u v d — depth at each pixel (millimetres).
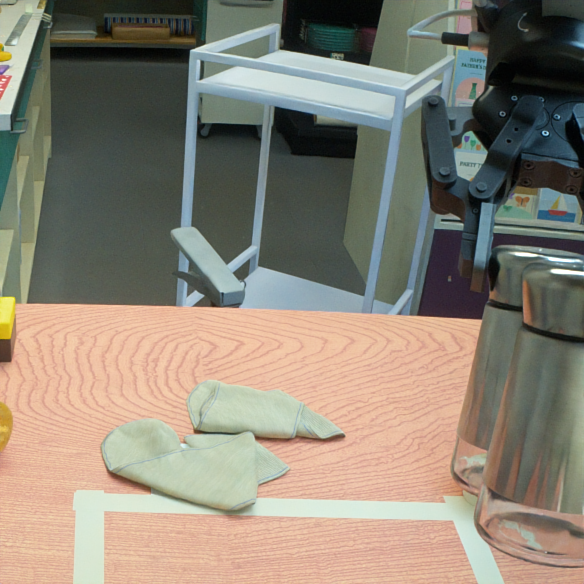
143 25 5770
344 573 799
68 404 1017
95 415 999
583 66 381
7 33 2235
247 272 3140
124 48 6164
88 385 1048
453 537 834
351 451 945
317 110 1842
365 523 853
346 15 4134
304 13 4144
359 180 3116
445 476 909
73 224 3483
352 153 4187
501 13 417
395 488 894
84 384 1050
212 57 1910
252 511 868
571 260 352
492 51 416
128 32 5638
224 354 1103
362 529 846
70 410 1008
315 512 866
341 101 1880
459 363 1091
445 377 1064
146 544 834
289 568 806
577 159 380
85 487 900
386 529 845
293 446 952
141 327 1157
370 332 1151
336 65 2178
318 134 4102
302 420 983
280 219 3542
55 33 5684
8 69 1891
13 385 1049
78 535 844
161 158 4133
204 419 962
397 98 1728
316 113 1847
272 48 2281
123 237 3379
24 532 848
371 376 1064
